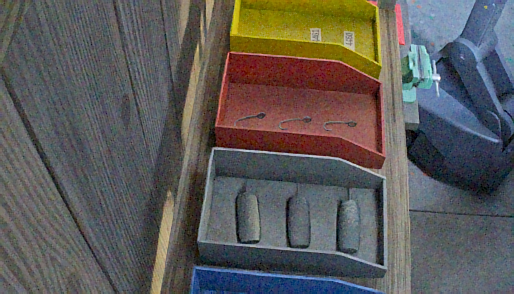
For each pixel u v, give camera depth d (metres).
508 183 2.808
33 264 0.479
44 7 0.460
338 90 1.154
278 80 1.147
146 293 0.974
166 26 0.963
